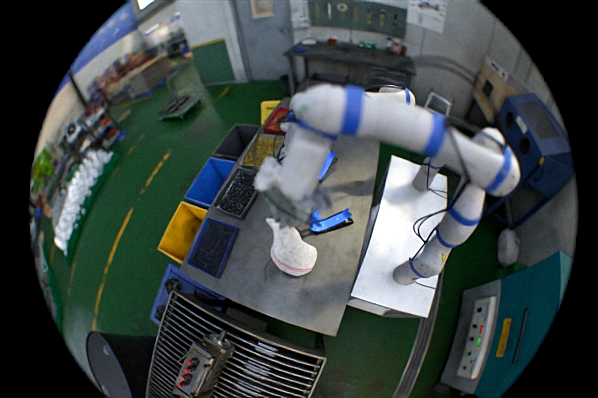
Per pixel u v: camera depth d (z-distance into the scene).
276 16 1.917
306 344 1.274
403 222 0.932
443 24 1.173
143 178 2.213
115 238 1.784
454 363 0.875
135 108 3.694
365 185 0.902
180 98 2.891
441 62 1.712
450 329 1.170
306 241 0.795
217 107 2.810
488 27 0.737
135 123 3.163
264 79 3.109
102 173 2.294
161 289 1.375
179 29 5.533
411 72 1.586
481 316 0.826
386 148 2.126
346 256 0.755
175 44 6.102
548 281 0.347
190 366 0.411
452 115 2.348
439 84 2.031
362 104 0.239
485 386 0.404
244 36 2.316
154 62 3.453
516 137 0.936
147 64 3.461
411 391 0.946
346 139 1.051
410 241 0.882
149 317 1.349
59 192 2.388
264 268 0.752
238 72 2.975
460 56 1.454
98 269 1.569
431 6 1.017
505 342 0.496
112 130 3.044
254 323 1.232
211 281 0.732
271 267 0.752
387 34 1.711
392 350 1.180
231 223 0.852
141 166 2.348
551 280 0.323
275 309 0.674
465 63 1.496
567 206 0.480
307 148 0.310
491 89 1.352
